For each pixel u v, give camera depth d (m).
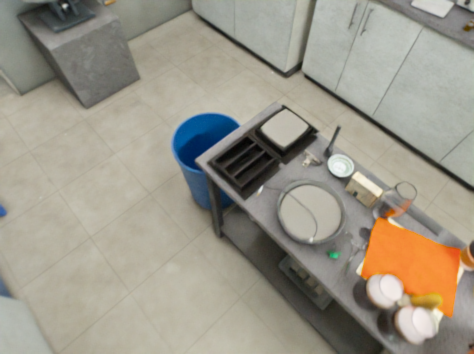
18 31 2.162
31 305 1.656
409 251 0.964
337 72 2.209
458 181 2.079
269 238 1.680
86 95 2.300
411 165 2.146
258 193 1.065
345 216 0.949
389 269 0.935
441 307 0.880
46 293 1.689
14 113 2.364
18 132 2.268
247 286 1.720
